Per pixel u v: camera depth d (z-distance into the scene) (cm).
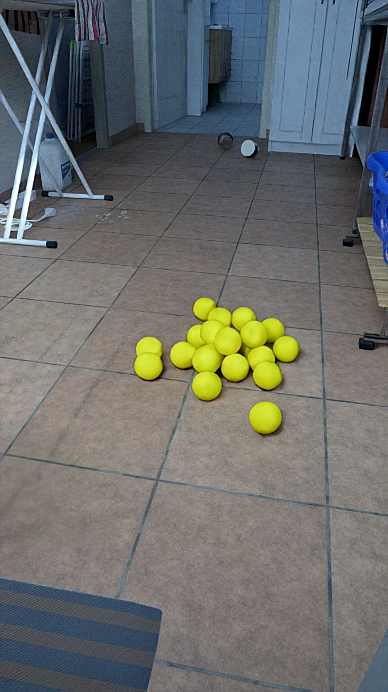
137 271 180.3
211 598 76.6
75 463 100.4
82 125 419.5
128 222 225.9
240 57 601.8
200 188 276.8
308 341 141.4
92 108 430.0
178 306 158.0
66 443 105.2
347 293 167.9
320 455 103.3
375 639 71.3
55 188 251.3
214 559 82.5
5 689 64.3
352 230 219.0
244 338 124.8
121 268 182.3
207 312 145.7
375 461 102.0
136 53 399.9
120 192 267.8
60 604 74.7
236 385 123.4
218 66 528.0
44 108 196.3
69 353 134.3
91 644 69.8
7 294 163.4
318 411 115.4
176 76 472.3
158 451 103.7
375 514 90.6
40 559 81.8
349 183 293.2
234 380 122.7
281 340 129.1
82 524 87.9
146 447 104.6
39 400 117.1
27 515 89.2
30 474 97.6
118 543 84.8
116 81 371.5
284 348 127.9
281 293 167.0
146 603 75.7
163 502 92.4
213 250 198.6
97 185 279.5
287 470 99.7
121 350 136.0
